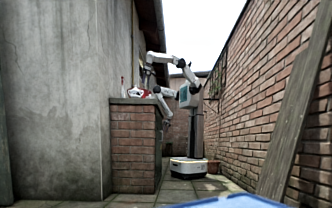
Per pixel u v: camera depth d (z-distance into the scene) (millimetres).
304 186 958
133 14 2224
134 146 1519
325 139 836
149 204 1317
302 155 980
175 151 5764
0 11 1220
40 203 1290
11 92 1283
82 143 1318
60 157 1334
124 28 1857
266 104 1380
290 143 841
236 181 2010
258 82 1524
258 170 1491
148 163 1532
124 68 1883
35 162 1342
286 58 1141
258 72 1520
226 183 2062
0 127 1137
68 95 1279
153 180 1546
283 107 1022
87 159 1332
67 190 1363
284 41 1164
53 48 1242
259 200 500
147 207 1255
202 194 1602
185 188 1800
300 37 1016
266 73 1389
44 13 1216
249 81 1704
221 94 2767
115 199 1415
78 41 1234
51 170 1347
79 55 1245
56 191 1365
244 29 1858
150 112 1479
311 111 918
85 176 1347
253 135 1599
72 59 1249
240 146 1910
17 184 1364
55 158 1335
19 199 1372
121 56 1774
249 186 1672
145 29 2548
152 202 1365
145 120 1486
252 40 1661
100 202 1337
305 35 973
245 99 1802
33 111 1297
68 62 1252
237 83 2038
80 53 1243
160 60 1691
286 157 850
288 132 872
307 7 963
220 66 2844
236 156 2028
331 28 742
